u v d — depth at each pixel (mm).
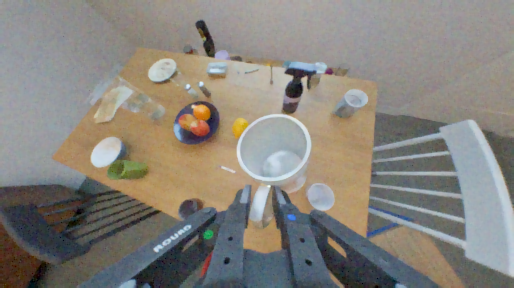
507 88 779
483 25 580
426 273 458
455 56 710
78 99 1231
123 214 1245
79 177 1373
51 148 1161
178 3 900
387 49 776
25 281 989
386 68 879
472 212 334
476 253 306
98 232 1217
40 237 423
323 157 482
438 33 647
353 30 741
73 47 1127
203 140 513
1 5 831
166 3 926
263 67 661
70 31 1092
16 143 1002
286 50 980
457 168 378
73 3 1070
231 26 937
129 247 1144
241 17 859
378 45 771
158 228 1167
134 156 579
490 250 291
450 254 891
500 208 296
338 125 515
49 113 1103
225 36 1027
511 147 1052
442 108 1033
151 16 1064
